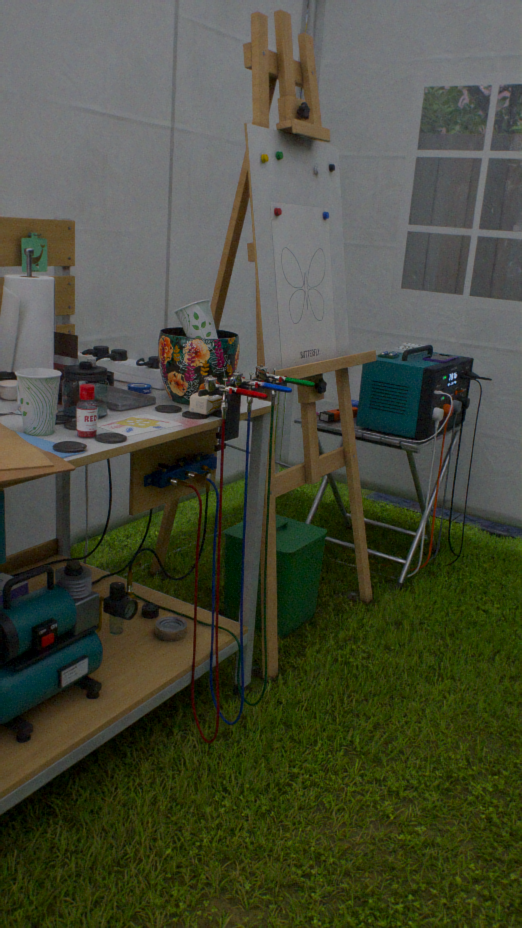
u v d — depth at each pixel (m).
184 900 1.402
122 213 2.471
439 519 3.340
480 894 1.460
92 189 2.348
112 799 1.630
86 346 2.465
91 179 2.337
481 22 2.755
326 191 2.198
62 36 2.143
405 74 2.934
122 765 1.733
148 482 1.691
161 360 1.720
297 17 3.019
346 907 1.412
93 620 1.605
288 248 2.046
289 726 1.910
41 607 1.488
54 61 2.139
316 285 2.174
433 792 1.701
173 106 2.560
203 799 1.634
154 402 1.714
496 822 1.644
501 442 3.018
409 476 3.263
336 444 3.418
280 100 2.016
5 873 1.401
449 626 2.407
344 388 2.355
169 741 1.804
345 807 1.639
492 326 2.948
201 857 1.499
